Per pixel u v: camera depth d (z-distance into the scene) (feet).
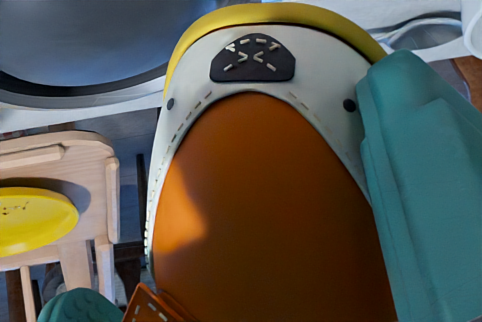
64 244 2.961
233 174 0.508
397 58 0.477
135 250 6.785
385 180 0.403
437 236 0.344
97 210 2.555
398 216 0.377
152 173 0.565
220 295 0.536
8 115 1.992
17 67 0.805
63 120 2.066
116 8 0.722
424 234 0.351
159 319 0.562
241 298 0.530
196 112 0.525
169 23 0.760
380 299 0.503
